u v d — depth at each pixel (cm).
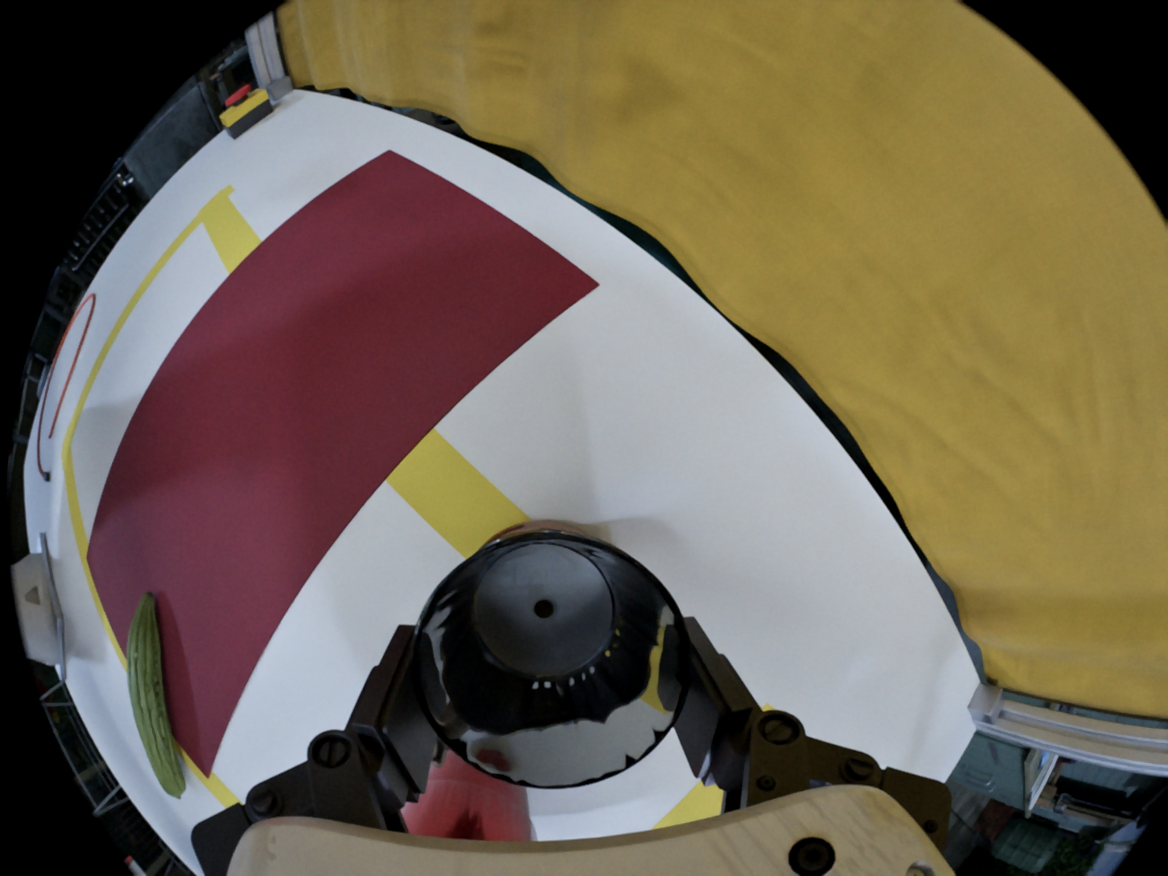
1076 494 10.1
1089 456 8.5
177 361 12.2
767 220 14.1
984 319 10.2
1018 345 9.5
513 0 5.5
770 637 20.8
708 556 20.2
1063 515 11.4
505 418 18.2
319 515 15.4
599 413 19.4
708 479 20.5
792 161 10.6
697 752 8.0
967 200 6.6
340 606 15.6
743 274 18.0
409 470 16.9
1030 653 20.2
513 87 13.3
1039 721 18.8
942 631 25.4
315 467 15.5
